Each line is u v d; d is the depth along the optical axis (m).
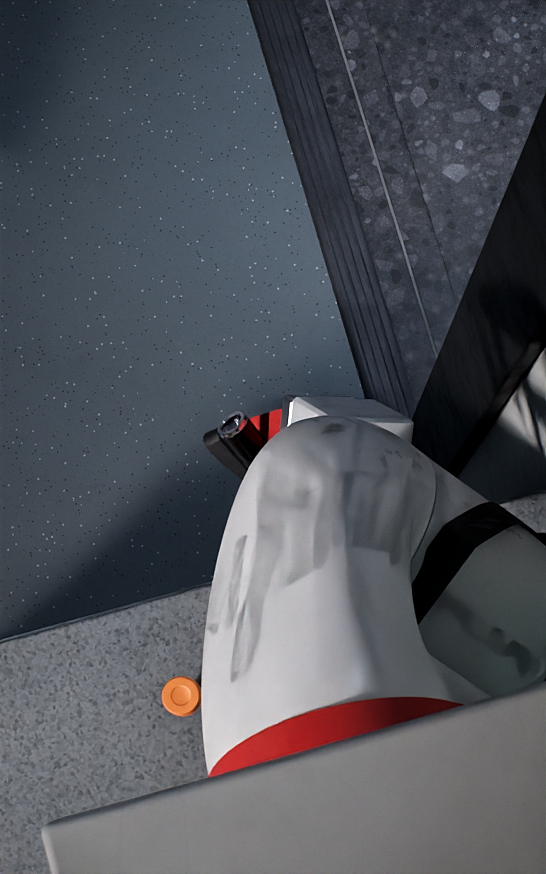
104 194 1.811
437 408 1.156
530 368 0.878
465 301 0.933
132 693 0.812
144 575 1.743
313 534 0.527
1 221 1.808
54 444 1.767
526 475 0.955
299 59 1.831
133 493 1.757
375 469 0.551
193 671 0.813
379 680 0.487
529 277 0.753
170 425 1.768
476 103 1.822
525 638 0.568
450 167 1.810
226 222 1.804
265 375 1.775
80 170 1.816
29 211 1.809
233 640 0.522
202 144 1.819
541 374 0.840
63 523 1.753
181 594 0.819
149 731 0.808
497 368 0.892
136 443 1.765
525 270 0.757
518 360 0.837
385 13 1.841
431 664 0.502
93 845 0.312
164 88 1.830
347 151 1.815
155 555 1.746
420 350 1.778
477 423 1.011
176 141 1.820
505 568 0.566
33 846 0.800
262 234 1.801
